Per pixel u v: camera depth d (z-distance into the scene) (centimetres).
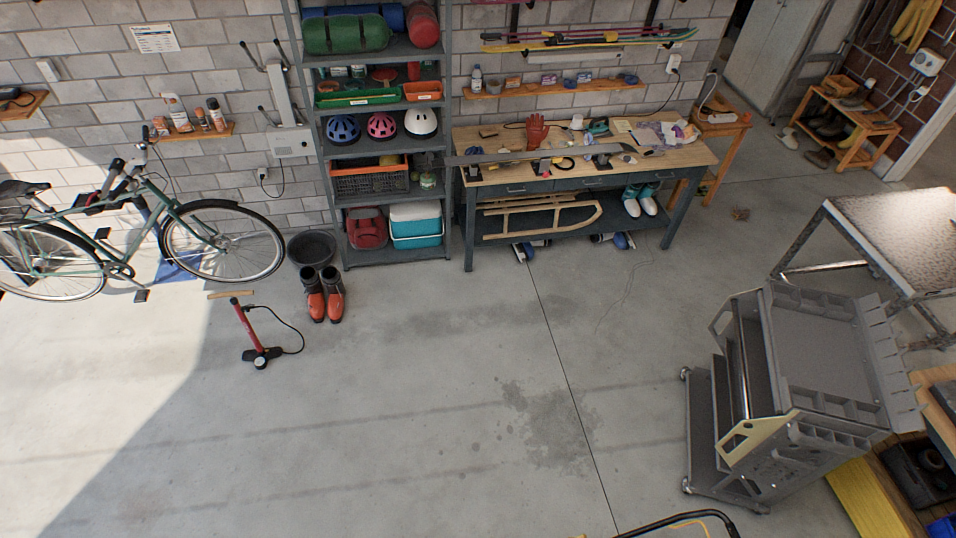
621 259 363.0
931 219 280.1
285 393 288.1
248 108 297.7
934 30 370.4
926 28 365.6
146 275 348.9
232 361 302.3
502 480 255.4
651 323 323.9
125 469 257.1
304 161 332.1
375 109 261.9
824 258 364.9
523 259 362.3
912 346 298.7
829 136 456.9
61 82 268.7
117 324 320.0
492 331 319.0
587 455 264.4
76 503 245.1
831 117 458.4
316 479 255.0
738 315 224.6
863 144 444.8
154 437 269.1
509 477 256.4
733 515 243.6
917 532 220.1
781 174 434.8
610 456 264.0
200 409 280.6
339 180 298.7
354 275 350.6
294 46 230.6
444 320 324.7
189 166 321.0
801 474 205.6
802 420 178.4
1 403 281.1
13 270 327.6
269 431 272.3
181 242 368.2
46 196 320.6
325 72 279.4
